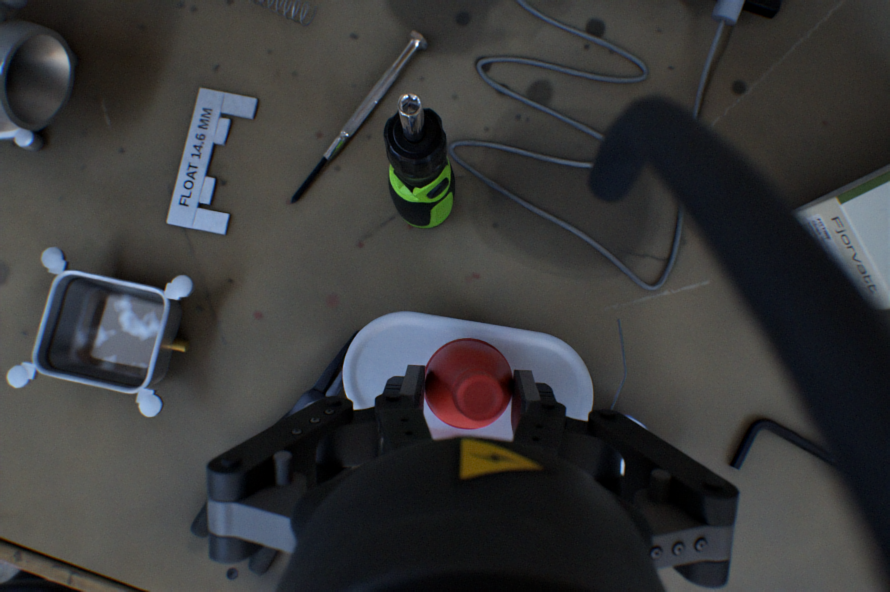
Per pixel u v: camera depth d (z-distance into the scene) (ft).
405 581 0.289
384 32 1.532
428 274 1.473
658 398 1.446
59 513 1.414
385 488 0.377
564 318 1.464
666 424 1.440
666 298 1.470
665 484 0.564
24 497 1.417
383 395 0.725
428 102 1.515
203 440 1.432
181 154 1.499
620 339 1.412
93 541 1.408
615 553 0.338
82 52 1.524
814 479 1.429
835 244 1.112
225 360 1.450
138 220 1.483
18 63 1.380
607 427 0.663
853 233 1.057
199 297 1.465
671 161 0.216
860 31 1.538
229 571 1.402
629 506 0.520
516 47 1.530
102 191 1.489
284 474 0.570
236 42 1.528
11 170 1.493
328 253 1.477
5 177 1.492
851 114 1.517
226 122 1.498
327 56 1.526
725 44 1.533
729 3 1.442
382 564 0.301
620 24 1.537
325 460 0.689
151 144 1.501
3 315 1.458
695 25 1.538
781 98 1.520
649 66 1.527
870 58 1.532
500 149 1.503
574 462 0.693
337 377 1.414
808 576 1.408
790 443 1.437
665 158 0.222
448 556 0.296
